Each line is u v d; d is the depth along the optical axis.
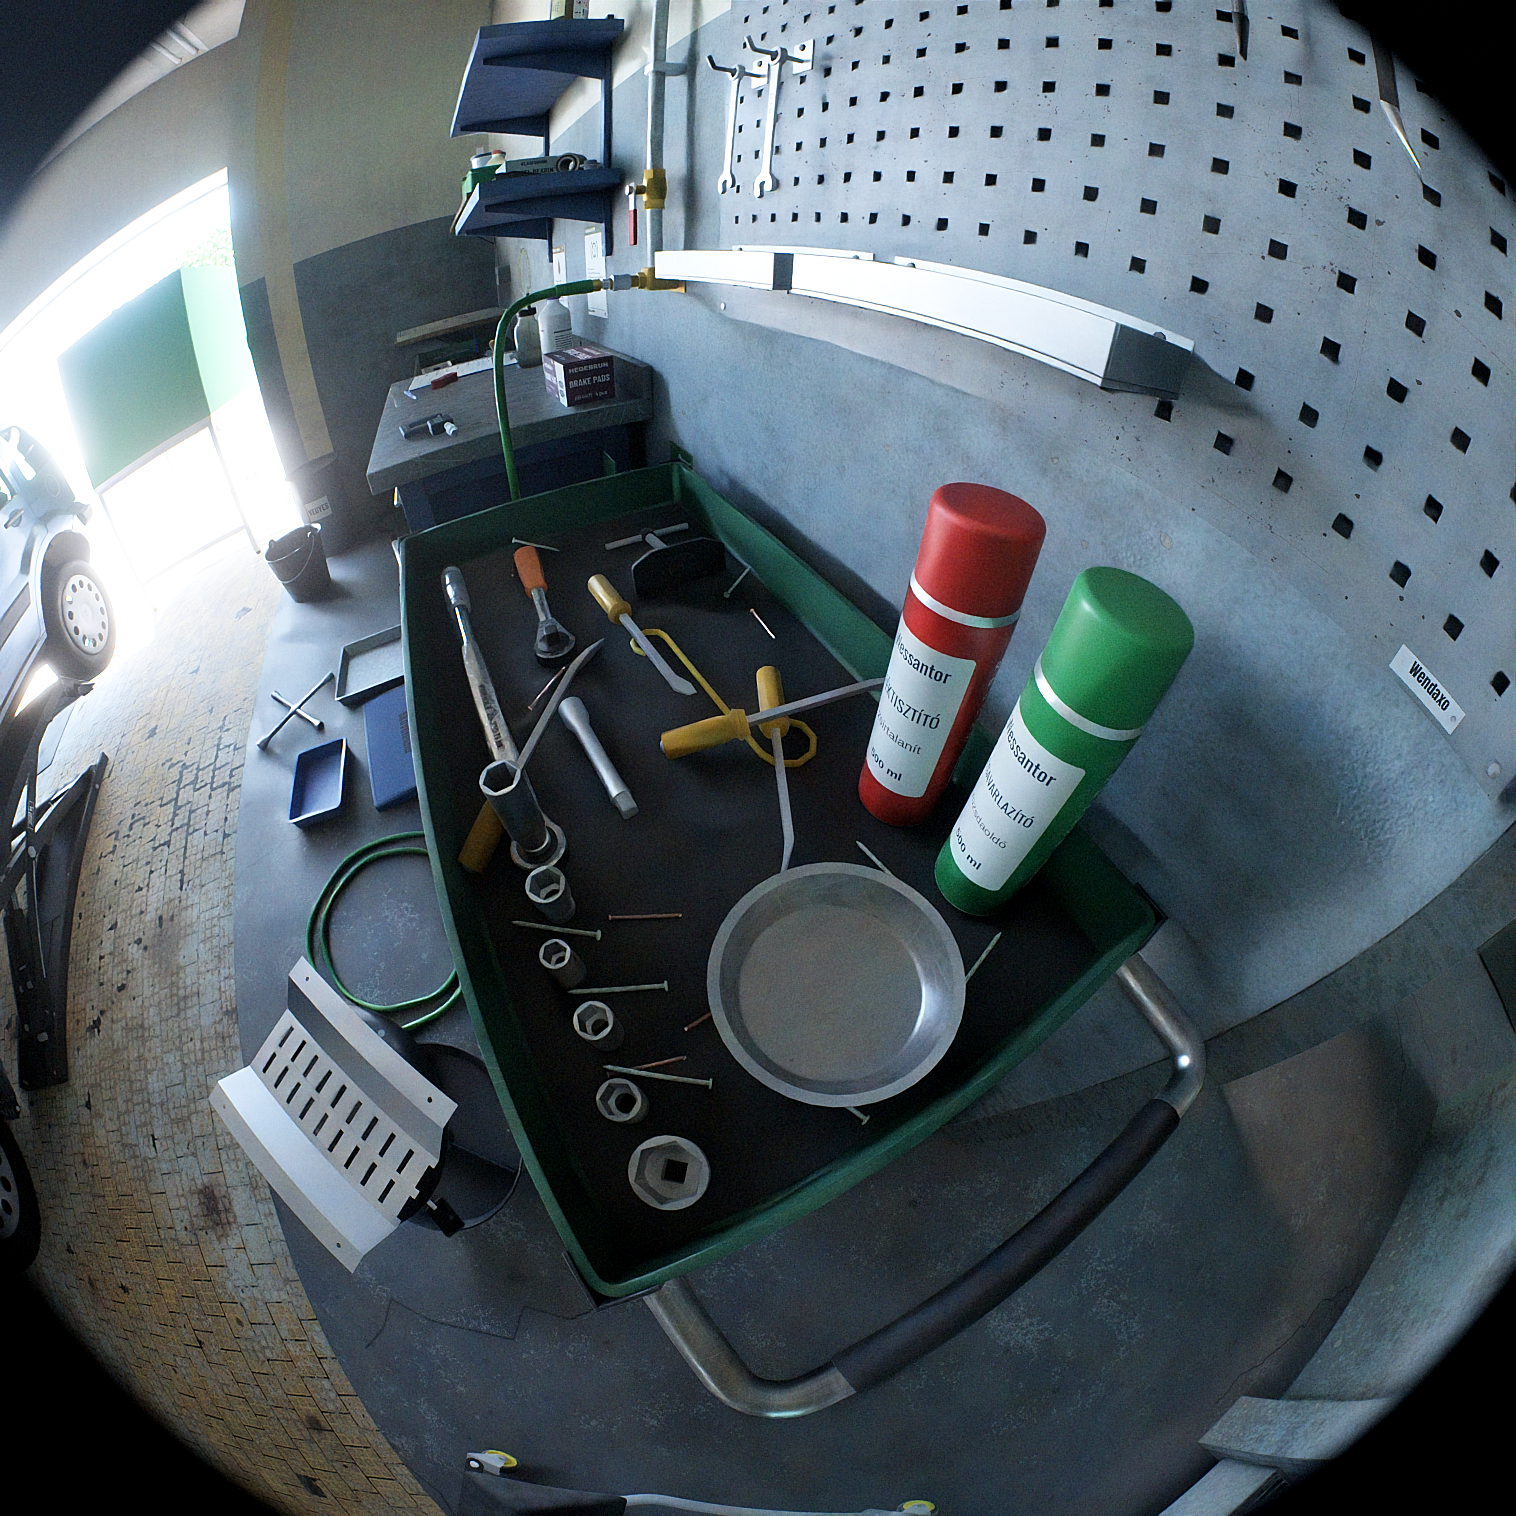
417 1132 0.491
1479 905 0.115
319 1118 0.474
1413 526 0.121
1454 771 0.134
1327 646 0.199
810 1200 0.204
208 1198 0.506
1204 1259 0.575
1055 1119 0.545
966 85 0.181
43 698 0.878
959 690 0.310
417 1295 0.548
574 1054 0.296
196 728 1.427
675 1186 0.236
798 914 0.356
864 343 0.394
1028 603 0.393
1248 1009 0.288
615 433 0.904
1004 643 0.292
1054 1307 0.589
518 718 0.476
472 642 0.510
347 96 0.803
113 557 2.710
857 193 0.311
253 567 2.201
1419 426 0.098
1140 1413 0.327
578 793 0.427
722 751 0.462
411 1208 0.441
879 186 0.291
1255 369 0.164
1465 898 0.125
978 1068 0.295
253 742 1.408
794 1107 0.283
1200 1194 0.691
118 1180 0.375
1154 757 0.333
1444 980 0.847
